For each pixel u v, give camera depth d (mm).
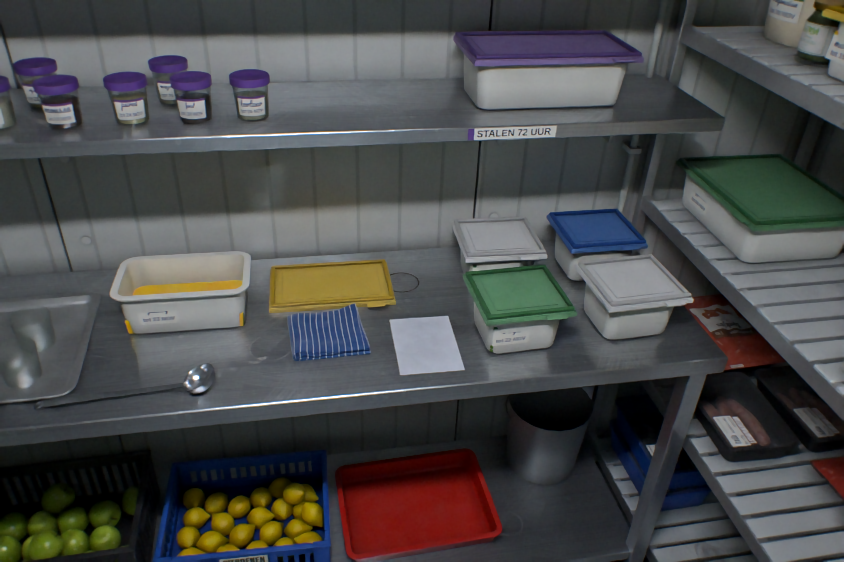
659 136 1641
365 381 1305
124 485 1830
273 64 1430
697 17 1539
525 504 1892
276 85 1429
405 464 1952
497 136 1286
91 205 1525
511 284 1407
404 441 2110
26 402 1230
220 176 1542
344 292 1528
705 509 1934
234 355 1356
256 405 1245
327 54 1439
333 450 2076
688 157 1641
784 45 1356
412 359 1362
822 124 1706
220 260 1482
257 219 1616
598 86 1351
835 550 1356
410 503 1877
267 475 1900
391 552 1697
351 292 1529
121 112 1201
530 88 1328
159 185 1528
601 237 1582
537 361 1371
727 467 1525
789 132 1748
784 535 1386
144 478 1712
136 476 1990
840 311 1321
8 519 1707
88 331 1369
